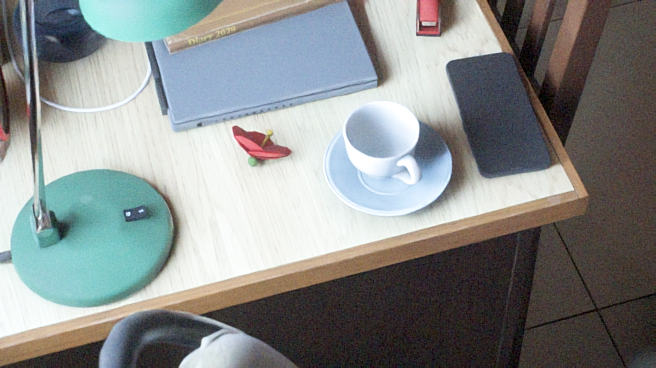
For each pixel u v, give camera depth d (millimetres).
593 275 2030
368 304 1388
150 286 1225
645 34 2347
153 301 1215
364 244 1250
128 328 931
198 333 992
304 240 1255
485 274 1411
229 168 1311
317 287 1332
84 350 1296
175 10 971
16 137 1341
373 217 1270
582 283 2022
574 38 1337
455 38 1416
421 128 1314
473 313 1471
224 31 1384
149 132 1342
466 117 1335
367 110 1284
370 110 1285
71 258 1218
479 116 1336
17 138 1340
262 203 1283
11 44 1423
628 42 2336
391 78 1382
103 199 1258
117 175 1285
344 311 1385
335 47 1382
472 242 1285
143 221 1246
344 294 1358
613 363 1934
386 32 1423
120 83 1385
